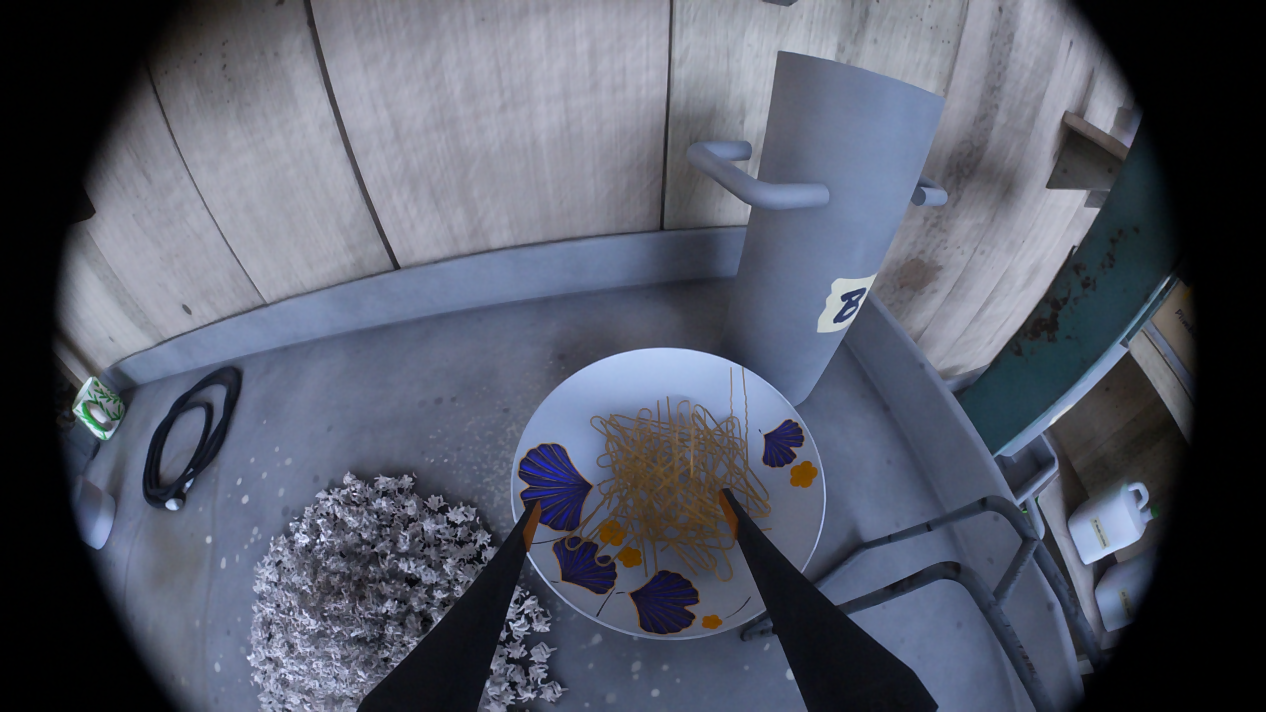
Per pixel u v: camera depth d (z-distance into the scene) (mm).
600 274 360
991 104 256
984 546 158
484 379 296
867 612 164
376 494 219
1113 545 369
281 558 163
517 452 199
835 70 106
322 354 319
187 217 201
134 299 218
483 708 132
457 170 280
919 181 173
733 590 160
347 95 200
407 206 293
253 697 98
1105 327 117
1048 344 173
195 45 96
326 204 264
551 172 303
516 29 202
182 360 289
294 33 142
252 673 105
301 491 216
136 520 148
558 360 309
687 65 244
